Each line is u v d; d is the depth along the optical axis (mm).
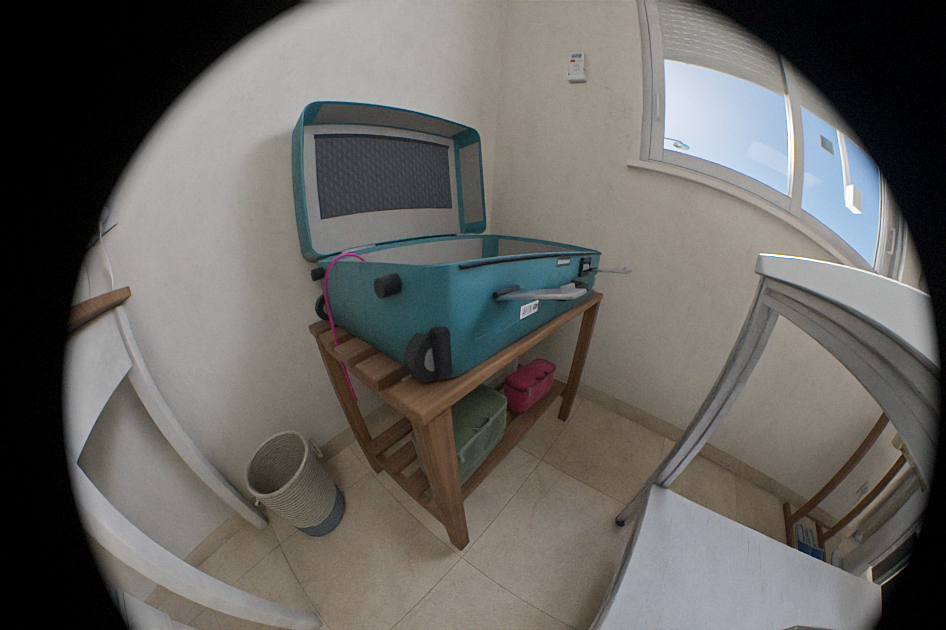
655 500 428
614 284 742
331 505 502
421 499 516
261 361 419
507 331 314
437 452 278
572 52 245
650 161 448
